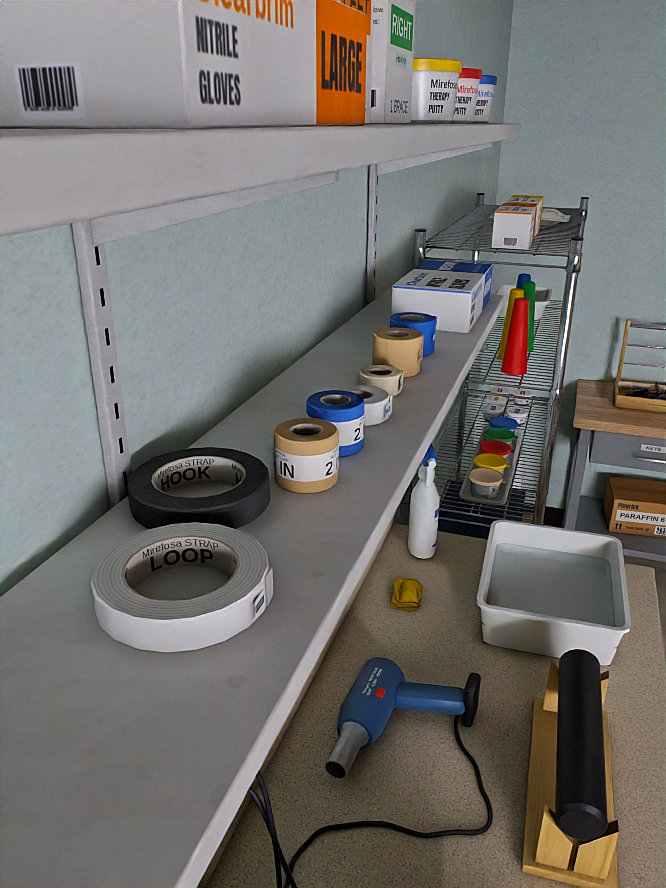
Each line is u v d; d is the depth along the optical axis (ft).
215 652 1.473
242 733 1.278
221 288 2.585
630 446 9.079
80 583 1.688
